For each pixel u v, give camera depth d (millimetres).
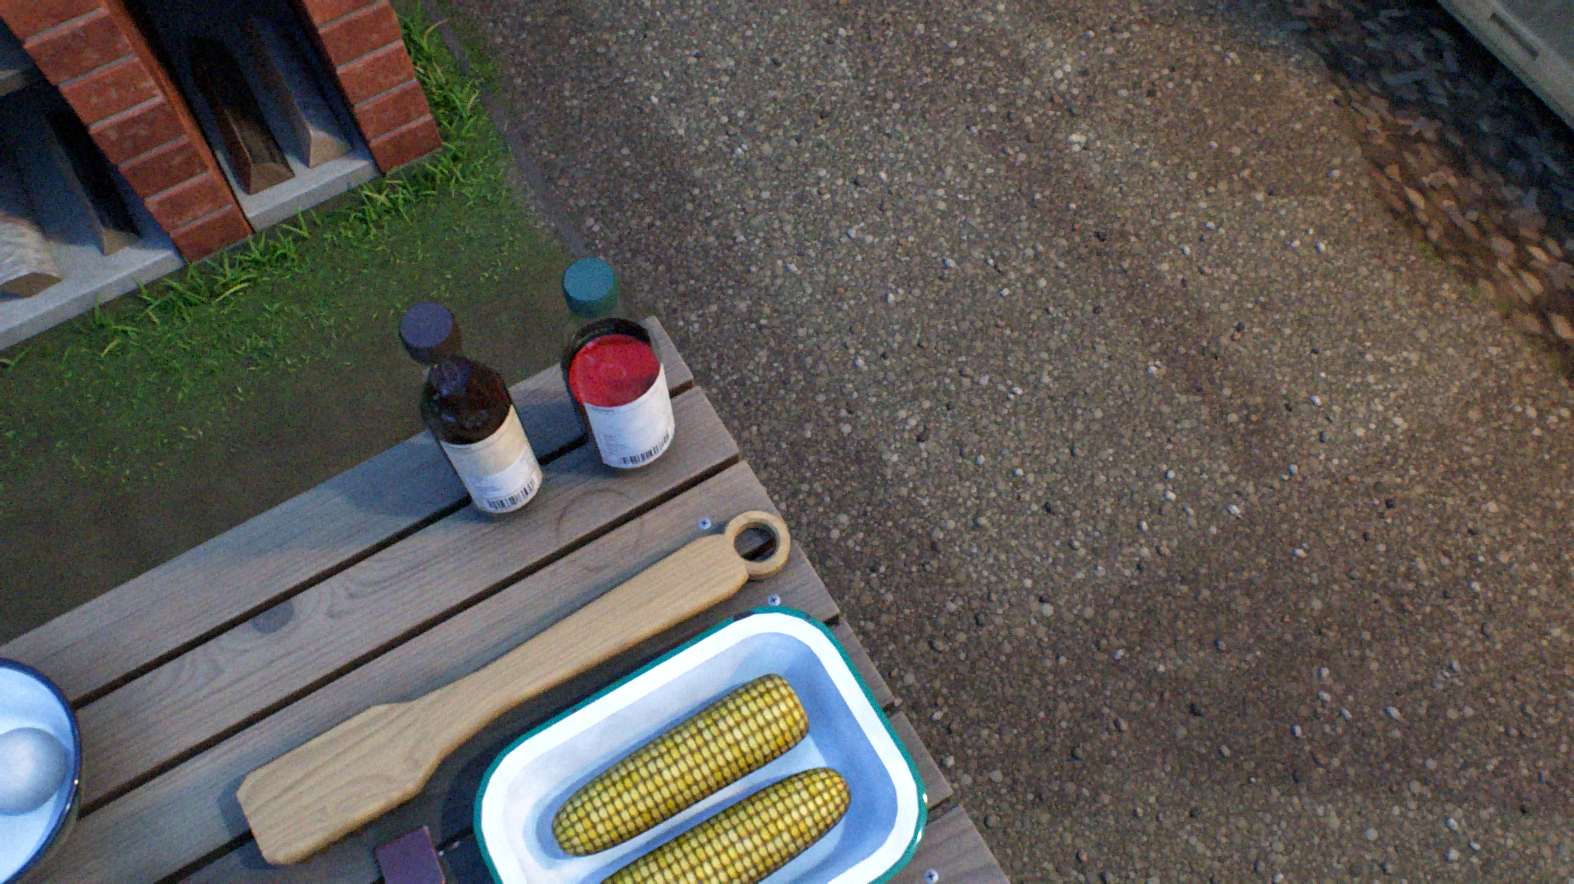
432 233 1916
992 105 1995
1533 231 1883
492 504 868
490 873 759
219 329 1854
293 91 1903
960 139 1970
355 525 902
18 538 1724
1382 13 2056
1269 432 1757
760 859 764
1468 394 1775
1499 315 1826
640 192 1940
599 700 801
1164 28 2053
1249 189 1922
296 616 876
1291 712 1598
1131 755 1580
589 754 813
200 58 1932
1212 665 1624
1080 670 1625
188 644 874
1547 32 1928
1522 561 1674
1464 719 1591
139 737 843
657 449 890
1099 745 1585
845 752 820
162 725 846
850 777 819
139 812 823
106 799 836
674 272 1880
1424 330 1818
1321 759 1568
